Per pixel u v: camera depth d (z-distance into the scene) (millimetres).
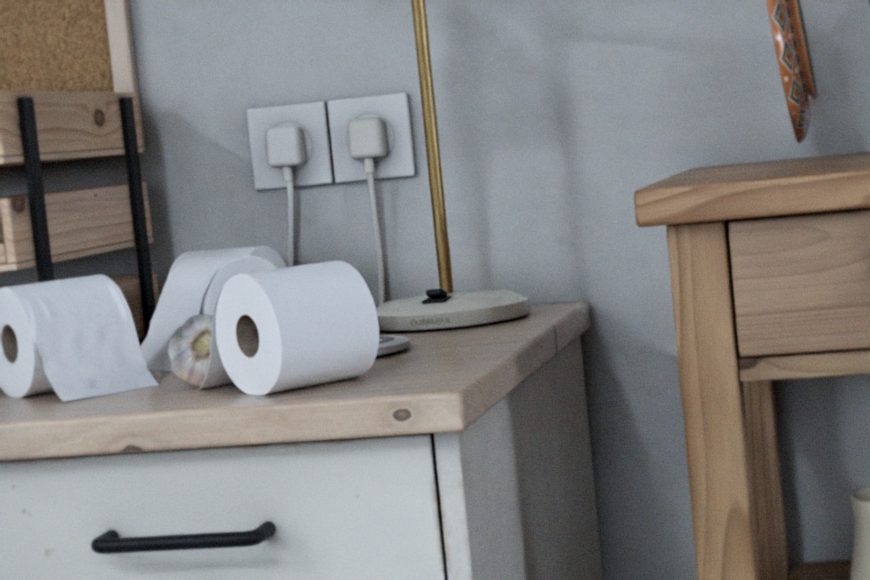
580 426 1856
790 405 1888
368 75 1949
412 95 1941
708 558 1458
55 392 1555
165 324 1688
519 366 1526
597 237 1913
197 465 1386
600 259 1915
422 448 1347
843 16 1840
